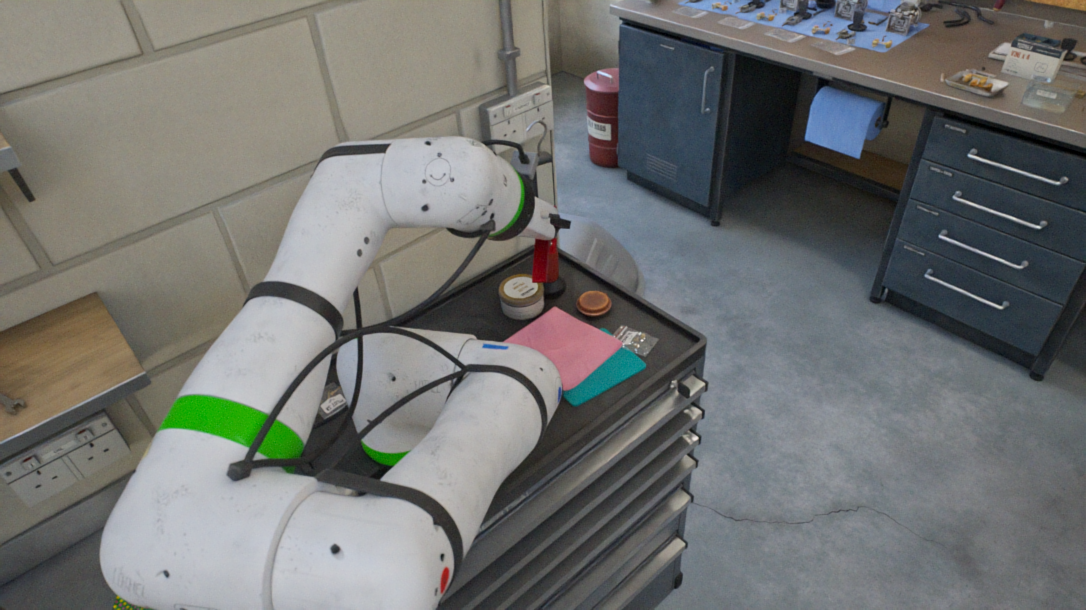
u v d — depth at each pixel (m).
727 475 2.227
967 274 2.438
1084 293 2.200
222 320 1.143
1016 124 2.075
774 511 2.117
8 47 0.804
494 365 0.862
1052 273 2.224
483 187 0.769
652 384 1.187
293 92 1.049
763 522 2.091
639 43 3.096
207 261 1.080
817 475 2.206
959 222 2.376
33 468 1.005
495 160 0.802
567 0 4.525
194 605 0.545
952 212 2.379
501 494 1.034
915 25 2.631
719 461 2.270
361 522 0.546
